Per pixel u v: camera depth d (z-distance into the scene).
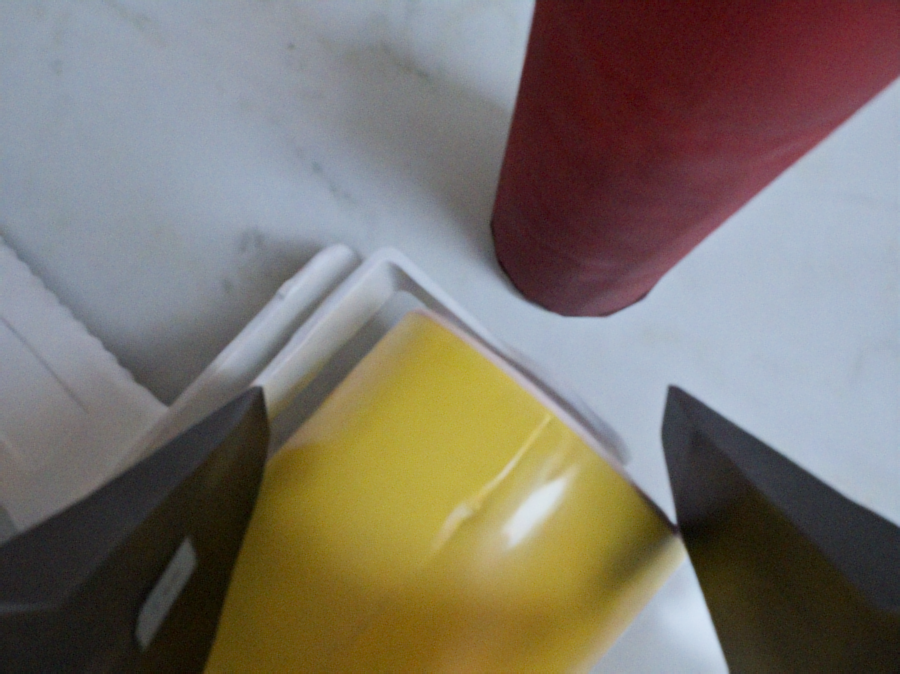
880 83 0.067
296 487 0.116
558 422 0.108
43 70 0.184
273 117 0.182
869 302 0.176
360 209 0.179
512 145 0.126
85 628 0.077
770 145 0.077
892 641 0.069
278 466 0.124
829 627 0.079
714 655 0.166
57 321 0.154
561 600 0.109
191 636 0.101
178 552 0.095
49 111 0.182
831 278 0.177
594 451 0.108
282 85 0.183
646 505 0.111
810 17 0.055
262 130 0.182
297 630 0.105
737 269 0.177
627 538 0.111
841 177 0.180
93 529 0.085
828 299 0.176
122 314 0.176
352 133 0.182
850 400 0.173
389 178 0.180
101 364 0.151
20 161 0.181
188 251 0.178
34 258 0.178
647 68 0.070
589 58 0.077
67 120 0.182
